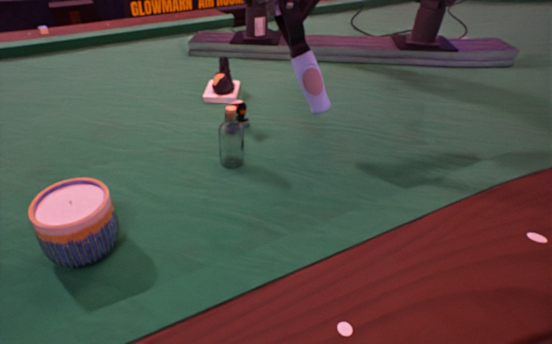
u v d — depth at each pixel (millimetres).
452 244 378
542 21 1198
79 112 749
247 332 302
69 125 701
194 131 672
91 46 1143
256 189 523
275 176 549
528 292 335
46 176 561
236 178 546
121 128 687
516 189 451
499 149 599
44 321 357
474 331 302
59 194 416
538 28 1144
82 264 398
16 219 481
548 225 402
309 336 298
